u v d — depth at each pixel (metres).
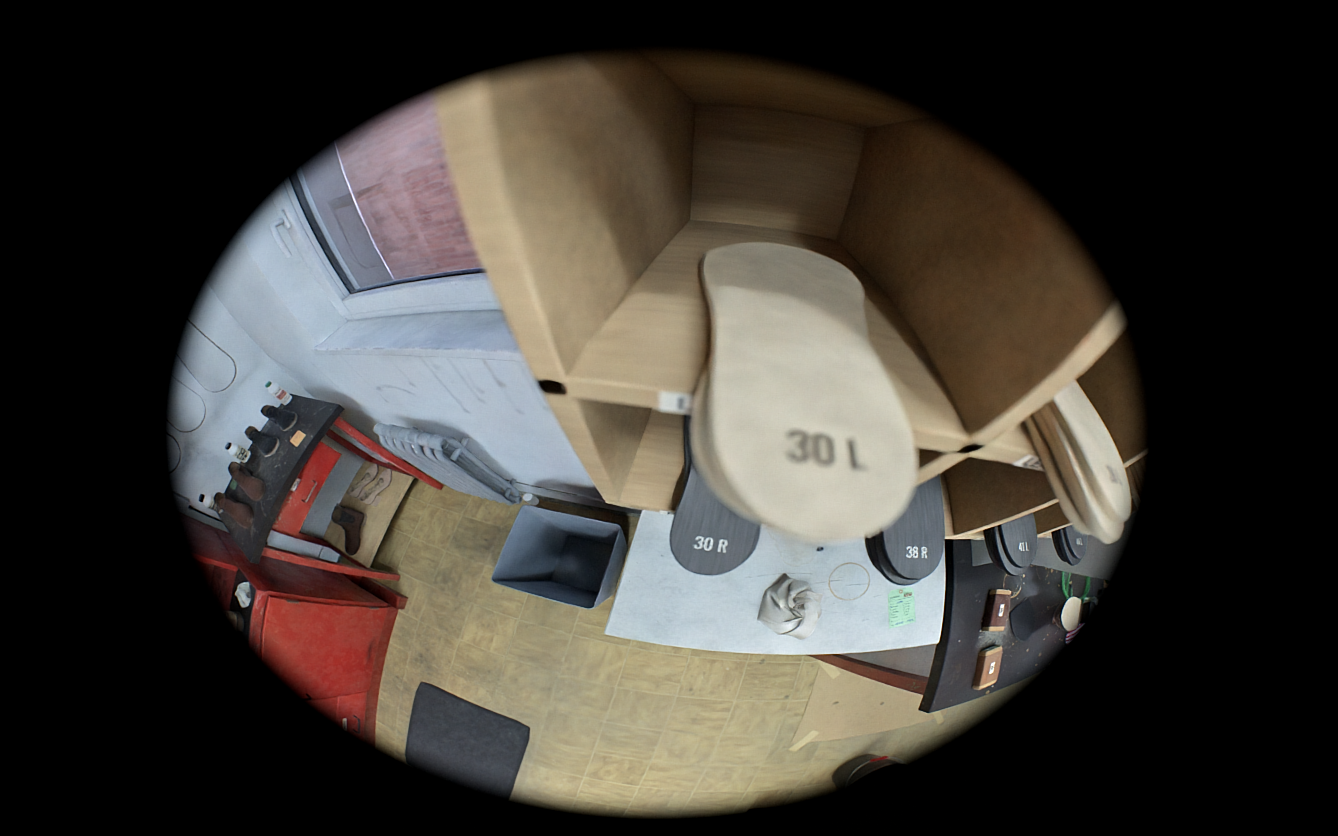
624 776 0.540
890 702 0.697
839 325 0.097
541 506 1.330
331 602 0.639
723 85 0.066
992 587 0.370
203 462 0.423
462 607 1.088
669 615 0.417
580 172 0.056
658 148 0.095
